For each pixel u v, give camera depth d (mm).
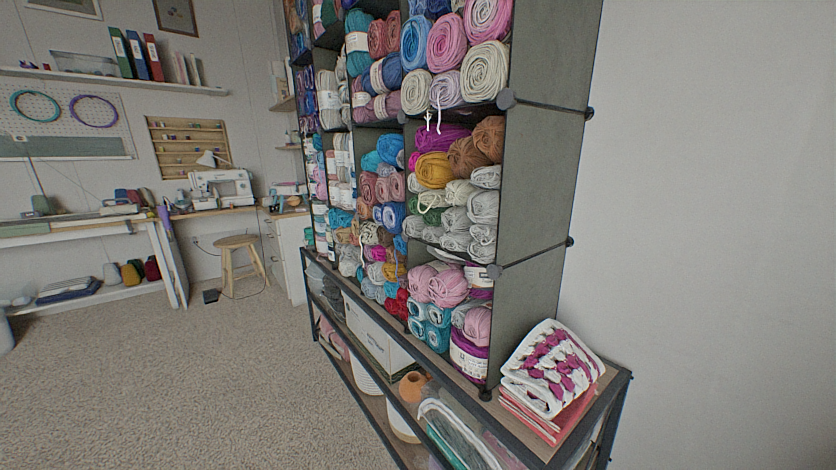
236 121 2532
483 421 580
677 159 579
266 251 2935
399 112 673
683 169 575
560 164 604
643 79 598
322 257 1457
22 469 1067
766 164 489
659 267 638
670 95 569
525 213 561
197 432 1211
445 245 642
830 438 489
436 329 733
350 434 1203
